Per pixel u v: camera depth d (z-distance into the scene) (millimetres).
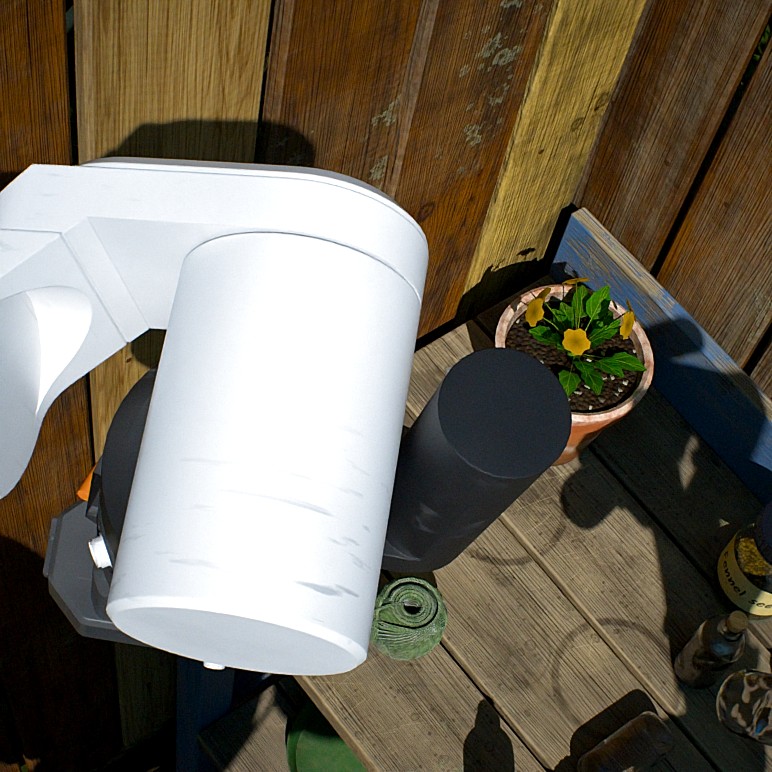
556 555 1173
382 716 1078
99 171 367
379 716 1078
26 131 731
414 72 952
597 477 1218
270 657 356
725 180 1127
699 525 1209
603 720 1103
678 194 1183
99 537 442
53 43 693
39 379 408
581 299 1151
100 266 382
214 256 358
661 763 1091
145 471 344
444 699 1093
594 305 1140
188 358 348
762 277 1148
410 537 402
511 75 1034
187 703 1496
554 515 1193
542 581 1159
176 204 360
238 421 335
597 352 1152
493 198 1195
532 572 1162
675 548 1194
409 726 1077
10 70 687
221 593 319
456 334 1273
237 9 772
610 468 1230
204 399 340
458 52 960
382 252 362
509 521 1184
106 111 765
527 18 984
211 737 1516
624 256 1233
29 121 727
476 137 1074
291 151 919
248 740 1521
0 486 387
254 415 335
